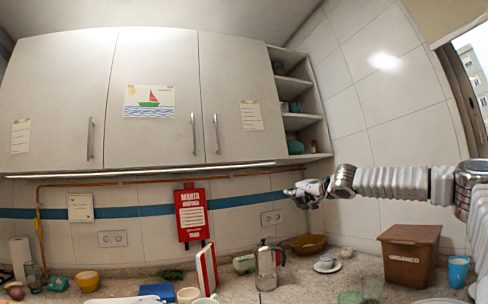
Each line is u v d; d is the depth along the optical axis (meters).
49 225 0.736
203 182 1.063
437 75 0.441
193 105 0.782
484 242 0.082
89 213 0.817
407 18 0.492
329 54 0.965
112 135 0.654
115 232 0.851
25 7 0.554
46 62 0.594
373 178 0.334
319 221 1.129
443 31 0.362
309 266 0.803
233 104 0.843
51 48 0.608
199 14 1.007
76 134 0.606
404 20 0.507
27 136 0.527
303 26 1.129
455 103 0.392
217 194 1.074
